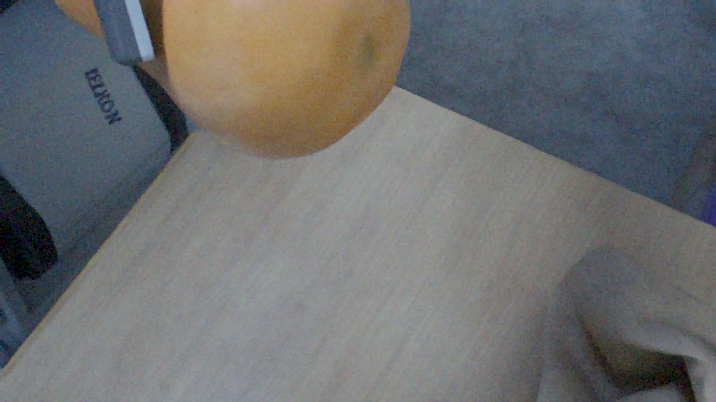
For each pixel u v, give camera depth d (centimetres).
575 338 62.4
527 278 66.0
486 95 171.7
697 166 154.6
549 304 62.5
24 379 62.4
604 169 165.7
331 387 62.5
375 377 62.8
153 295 65.0
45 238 86.0
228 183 68.7
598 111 170.7
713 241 67.4
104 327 64.0
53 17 83.8
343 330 64.2
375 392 62.4
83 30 83.1
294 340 63.8
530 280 65.9
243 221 67.4
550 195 68.7
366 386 62.6
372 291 65.4
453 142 70.4
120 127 87.9
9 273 94.6
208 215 67.6
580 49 176.2
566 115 170.2
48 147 83.9
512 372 63.1
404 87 172.1
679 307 60.6
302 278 65.7
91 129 86.1
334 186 68.7
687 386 59.9
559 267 66.4
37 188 84.1
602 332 60.2
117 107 87.2
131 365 62.9
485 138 70.6
